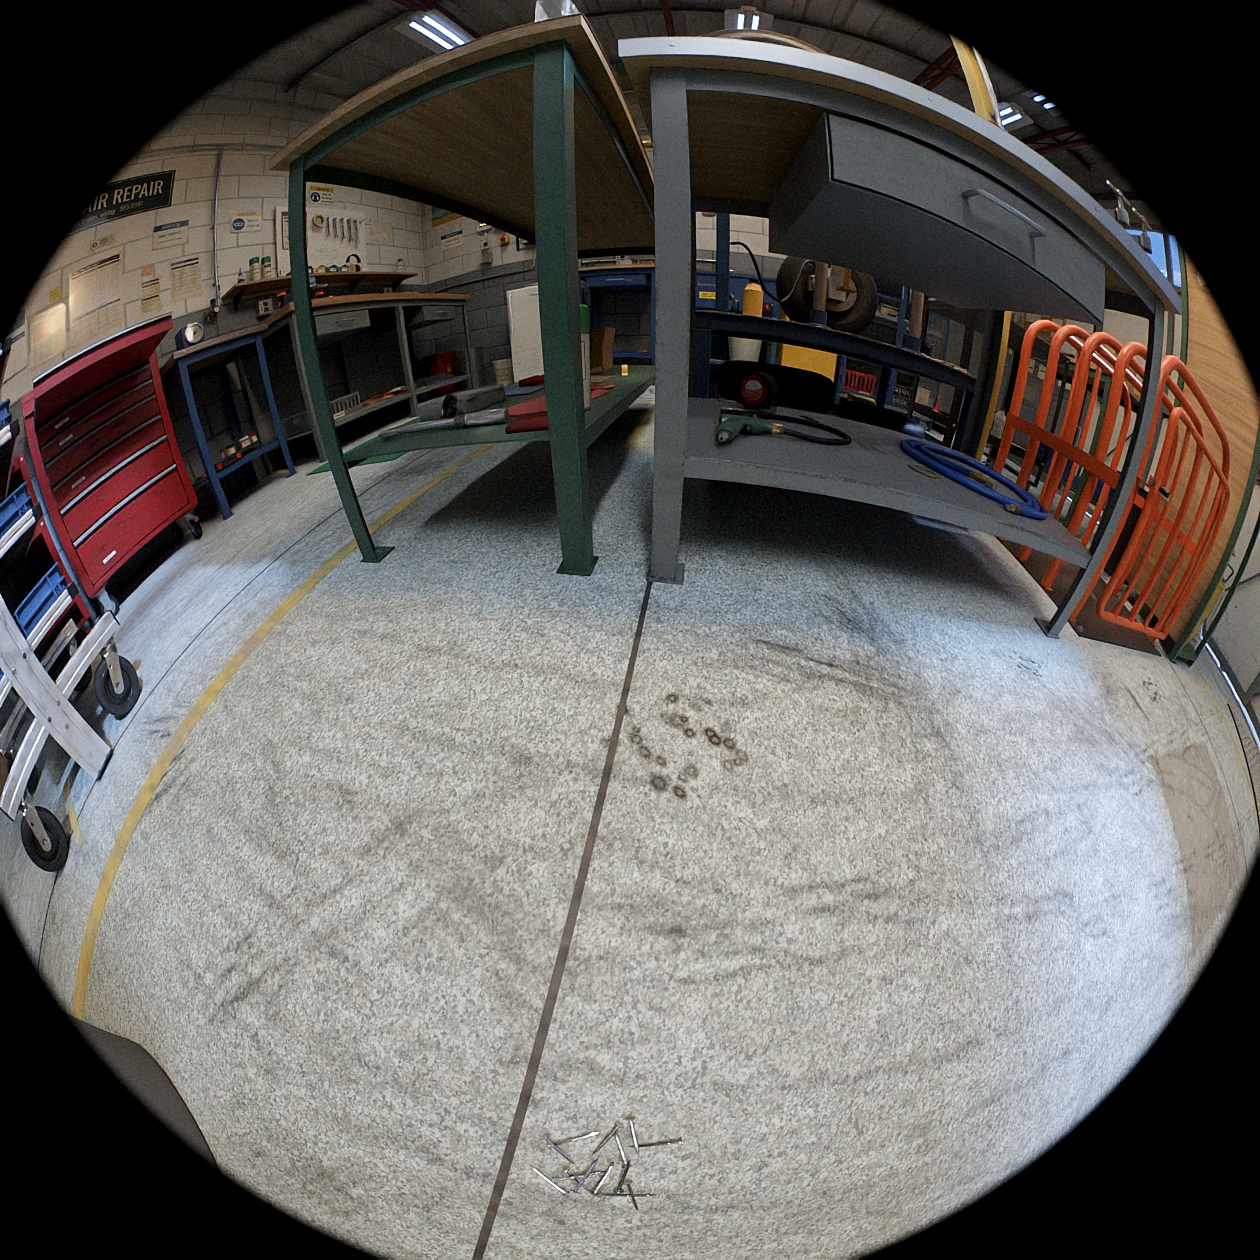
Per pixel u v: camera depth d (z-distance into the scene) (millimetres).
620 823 322
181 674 437
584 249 1249
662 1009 195
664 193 242
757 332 852
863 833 291
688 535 711
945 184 122
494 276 2382
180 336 554
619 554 662
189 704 387
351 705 417
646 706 422
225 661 469
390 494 981
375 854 282
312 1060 105
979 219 135
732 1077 143
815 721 395
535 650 491
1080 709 335
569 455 490
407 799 331
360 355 2095
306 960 184
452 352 2677
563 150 206
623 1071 154
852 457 521
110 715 323
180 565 836
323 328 1215
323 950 197
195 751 326
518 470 1032
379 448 562
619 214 810
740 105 159
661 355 383
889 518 813
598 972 221
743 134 233
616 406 683
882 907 233
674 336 364
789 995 191
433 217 1932
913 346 773
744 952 226
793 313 1127
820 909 244
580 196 646
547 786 351
